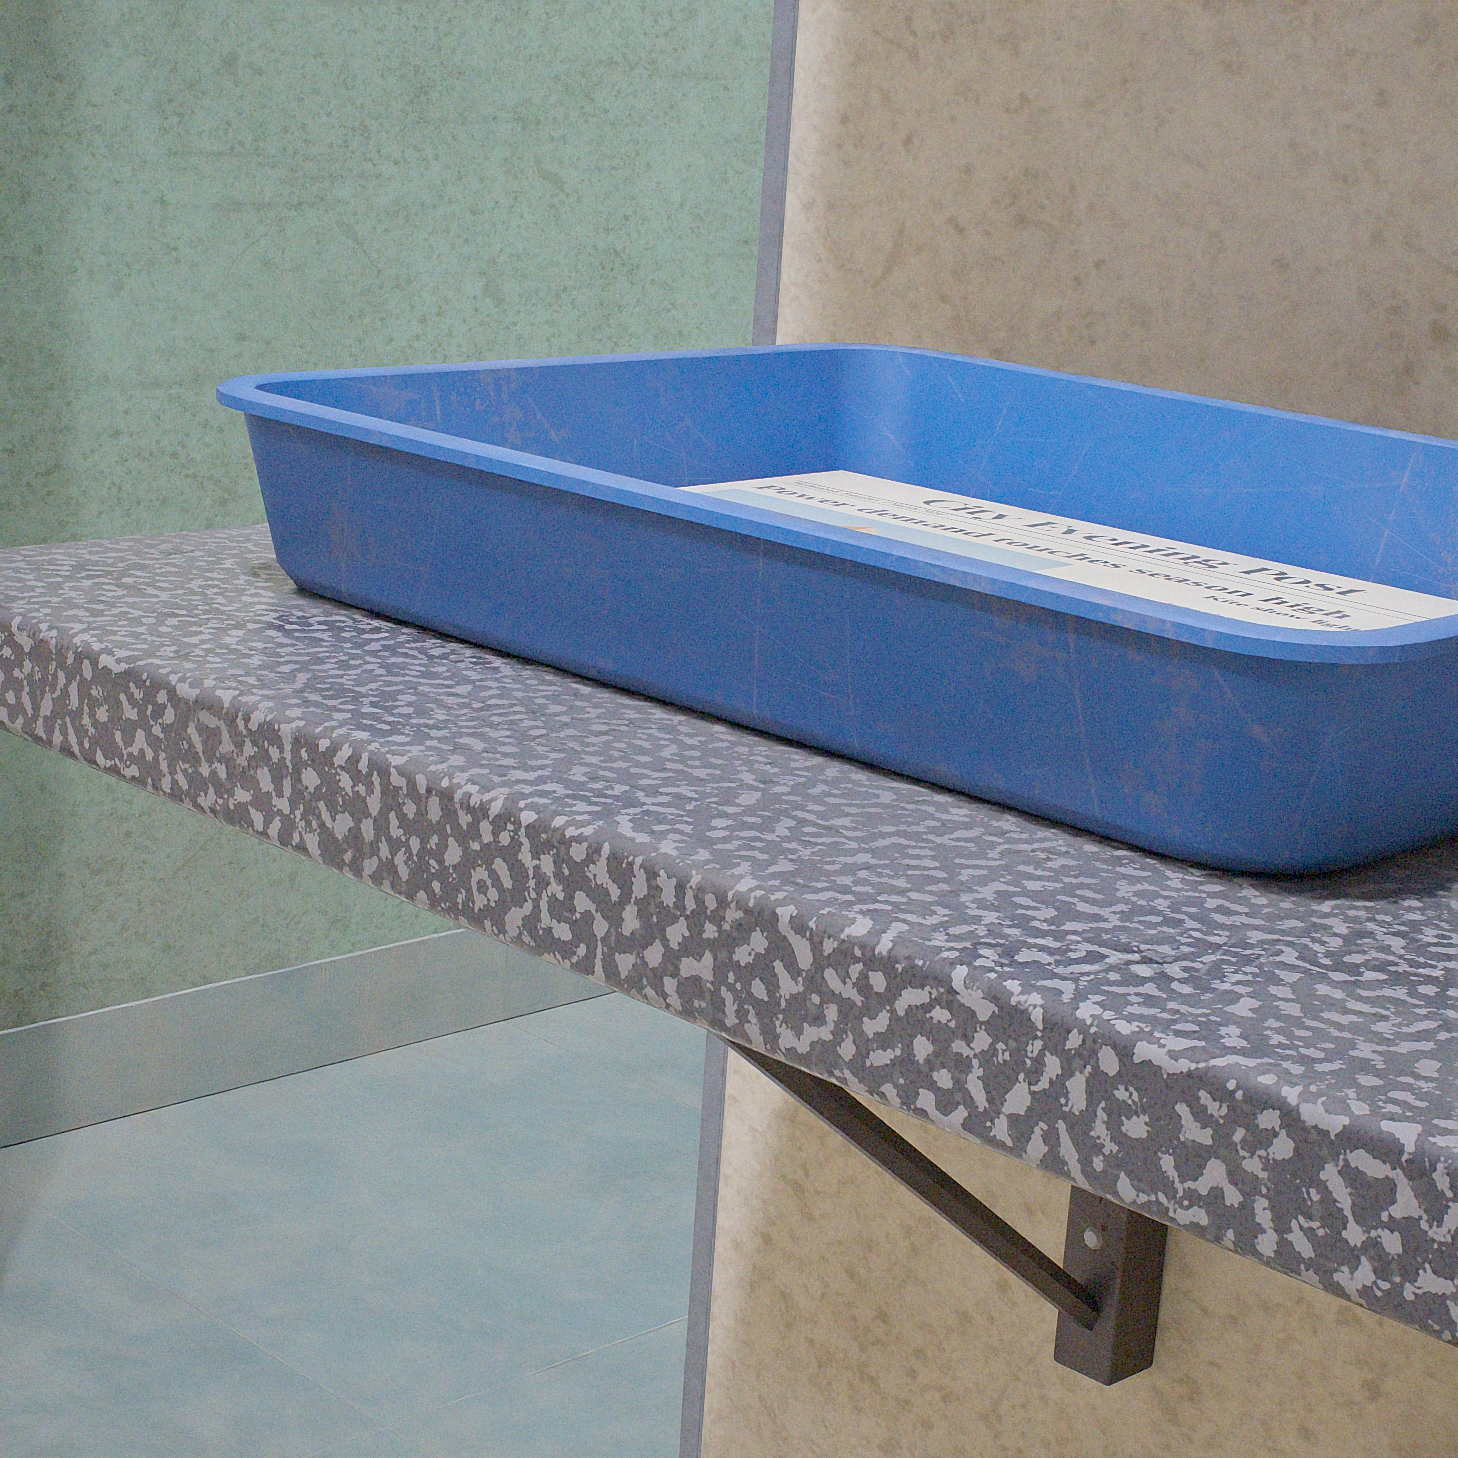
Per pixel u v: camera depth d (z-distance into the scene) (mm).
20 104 2138
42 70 2145
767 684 596
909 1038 479
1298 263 877
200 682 622
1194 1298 958
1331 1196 421
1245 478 790
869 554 555
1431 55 835
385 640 671
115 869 2351
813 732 591
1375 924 506
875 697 574
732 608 597
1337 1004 463
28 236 2167
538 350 2544
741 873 511
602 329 2591
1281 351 886
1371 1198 416
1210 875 529
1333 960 485
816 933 492
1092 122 927
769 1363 1114
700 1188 1208
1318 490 774
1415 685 519
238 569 738
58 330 2203
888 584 562
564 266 2543
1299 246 876
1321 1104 422
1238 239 892
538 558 638
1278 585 722
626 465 811
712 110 2625
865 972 484
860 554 557
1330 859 525
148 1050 2407
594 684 642
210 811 621
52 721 663
